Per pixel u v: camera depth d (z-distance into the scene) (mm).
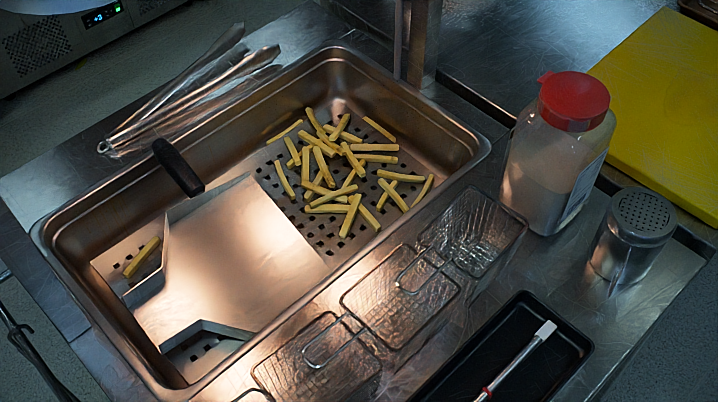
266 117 1023
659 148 882
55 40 2346
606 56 992
